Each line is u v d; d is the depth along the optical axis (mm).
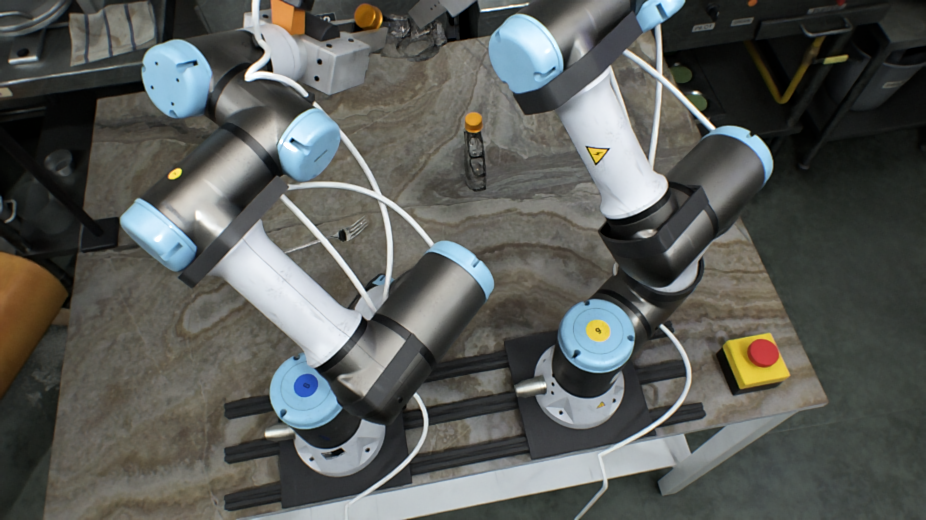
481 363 972
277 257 528
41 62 1344
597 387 810
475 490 1489
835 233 2046
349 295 1061
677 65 2114
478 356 978
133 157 1225
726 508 1662
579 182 1153
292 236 1122
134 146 1238
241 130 517
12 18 1311
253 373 1001
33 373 1926
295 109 531
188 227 490
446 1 653
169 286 1084
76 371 1015
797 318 1910
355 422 822
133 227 477
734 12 1507
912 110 2058
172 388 995
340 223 1132
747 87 2071
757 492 1677
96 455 949
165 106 545
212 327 1043
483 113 1242
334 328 539
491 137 1212
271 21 659
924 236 2027
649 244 558
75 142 2077
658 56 670
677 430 931
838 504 1655
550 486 1487
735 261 1062
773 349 903
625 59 1297
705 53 2153
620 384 890
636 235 569
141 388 997
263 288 520
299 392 742
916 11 1702
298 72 636
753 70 2106
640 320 787
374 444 892
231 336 1034
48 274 1725
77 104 2159
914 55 1980
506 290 1054
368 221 1131
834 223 2064
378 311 584
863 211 2081
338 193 1164
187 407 979
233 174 507
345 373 542
